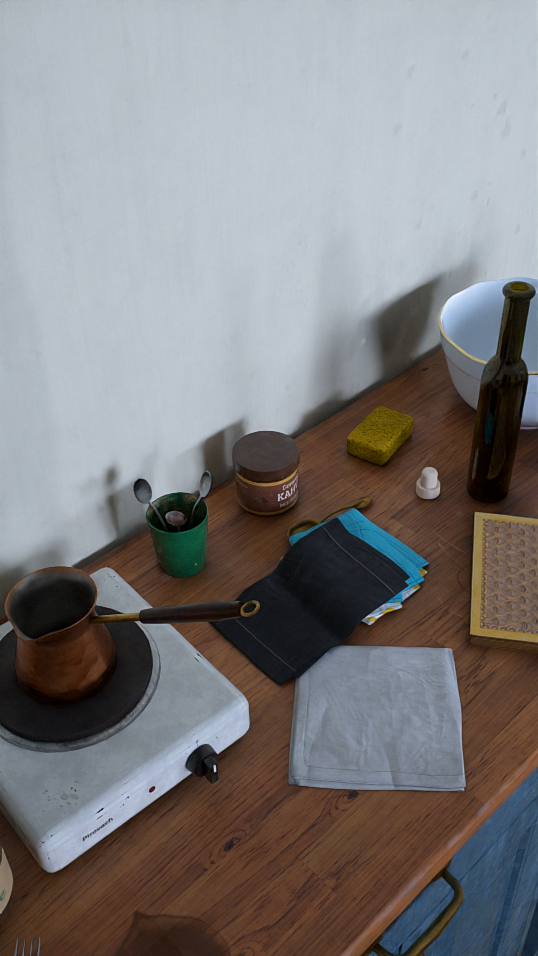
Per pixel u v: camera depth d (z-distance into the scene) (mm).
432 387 1339
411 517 1131
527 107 1312
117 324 973
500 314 1331
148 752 821
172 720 845
